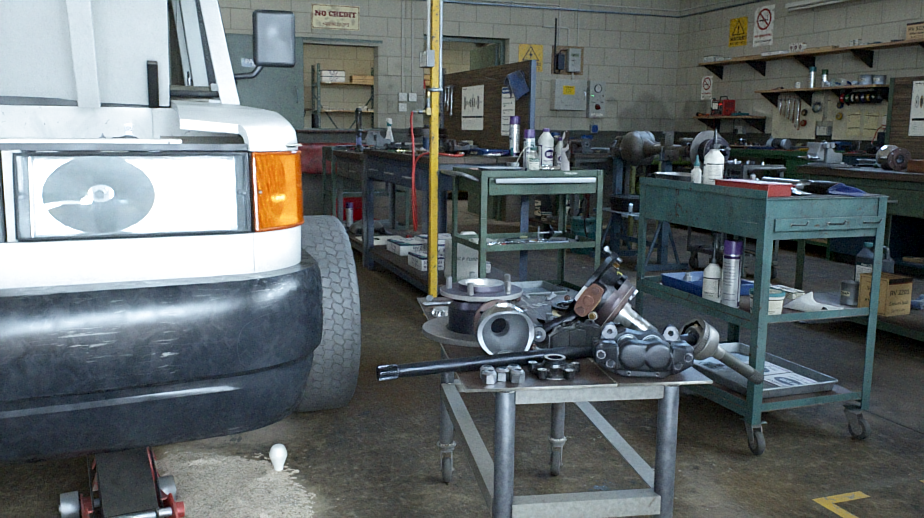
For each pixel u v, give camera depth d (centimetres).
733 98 904.1
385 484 250.1
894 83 471.2
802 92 788.8
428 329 208.7
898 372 373.9
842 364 385.6
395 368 171.4
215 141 184.4
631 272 626.3
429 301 248.9
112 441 148.9
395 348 403.3
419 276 508.6
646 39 979.4
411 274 518.7
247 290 151.8
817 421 309.3
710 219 291.2
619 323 218.6
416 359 384.7
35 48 233.2
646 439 289.1
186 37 361.0
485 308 195.5
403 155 511.9
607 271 201.1
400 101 889.4
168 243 152.5
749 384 274.5
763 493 247.2
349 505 235.9
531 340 186.8
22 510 230.3
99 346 140.0
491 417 309.0
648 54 983.1
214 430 157.7
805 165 453.0
